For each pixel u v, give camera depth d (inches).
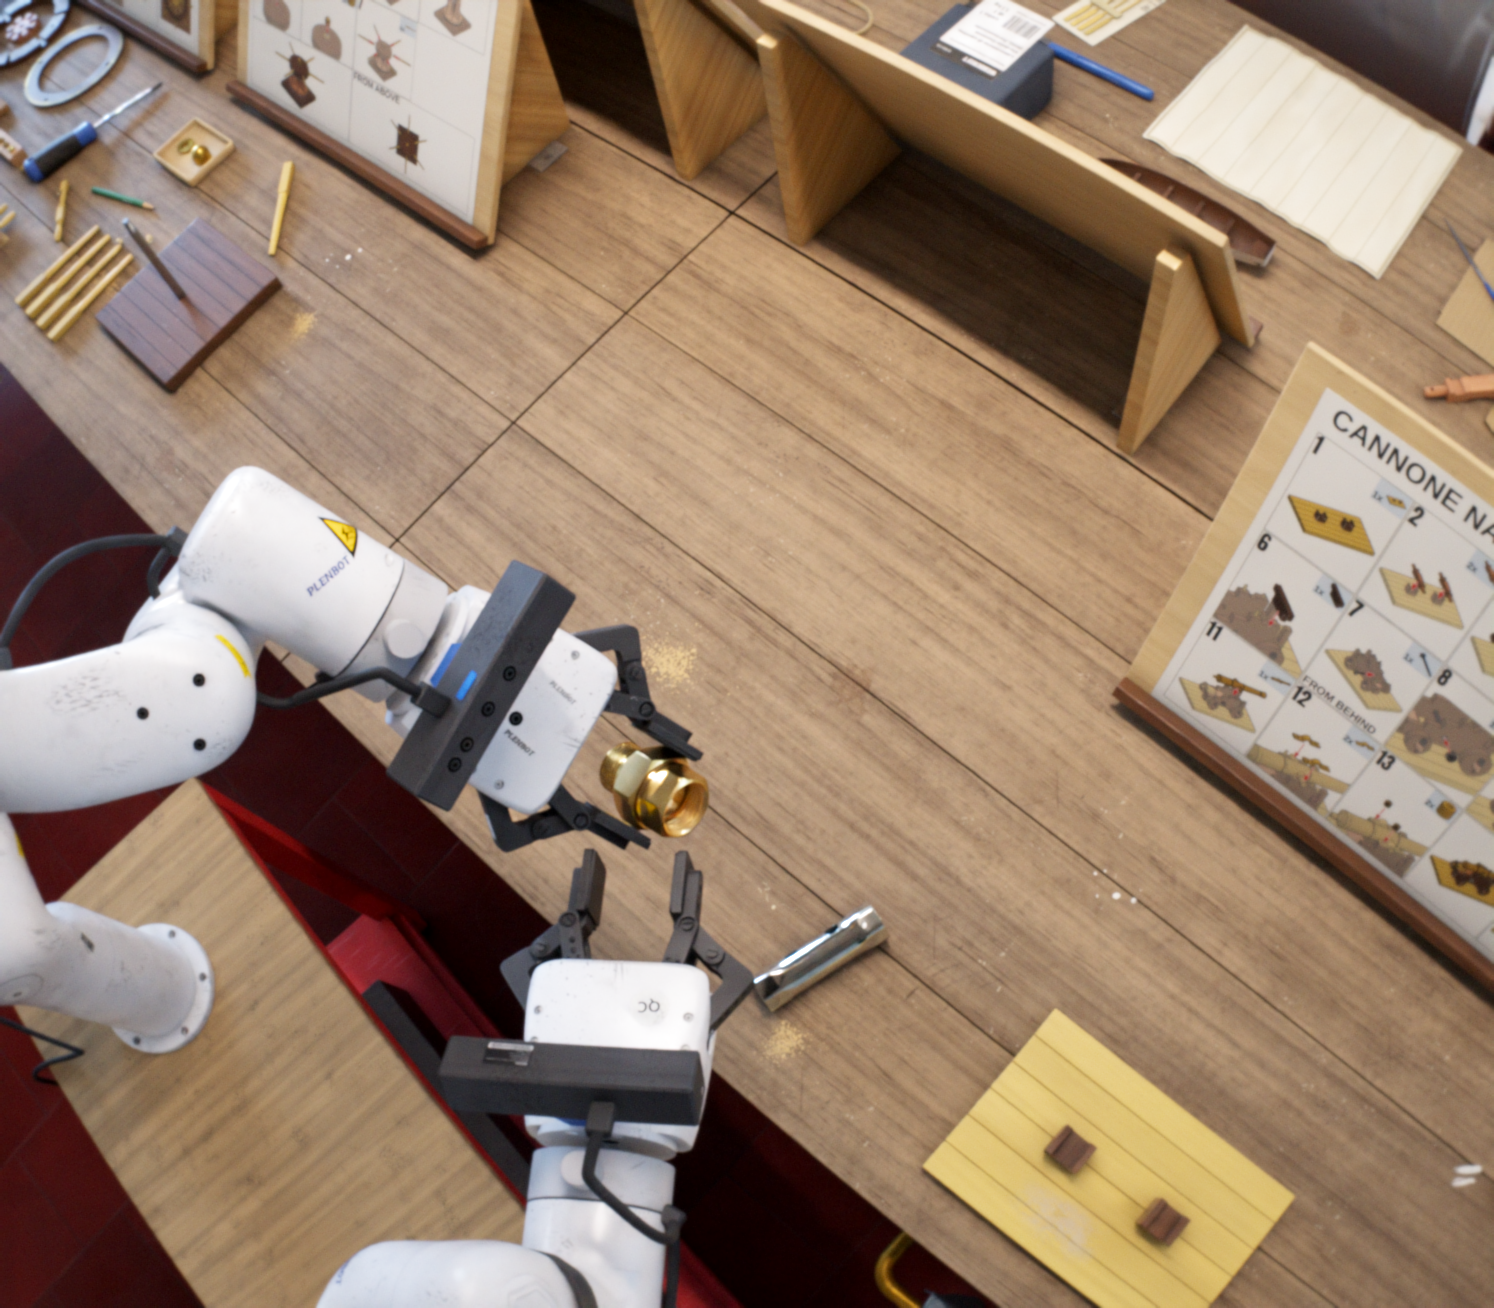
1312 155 47.08
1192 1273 32.80
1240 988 36.22
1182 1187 33.85
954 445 44.36
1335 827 36.46
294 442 48.39
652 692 42.50
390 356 49.25
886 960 38.21
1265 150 47.58
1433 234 45.14
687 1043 27.00
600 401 47.02
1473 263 44.20
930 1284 61.94
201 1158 43.49
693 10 43.87
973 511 43.33
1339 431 31.05
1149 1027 36.25
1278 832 37.80
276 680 80.50
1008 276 46.73
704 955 28.64
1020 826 39.15
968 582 42.40
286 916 46.66
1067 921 37.84
